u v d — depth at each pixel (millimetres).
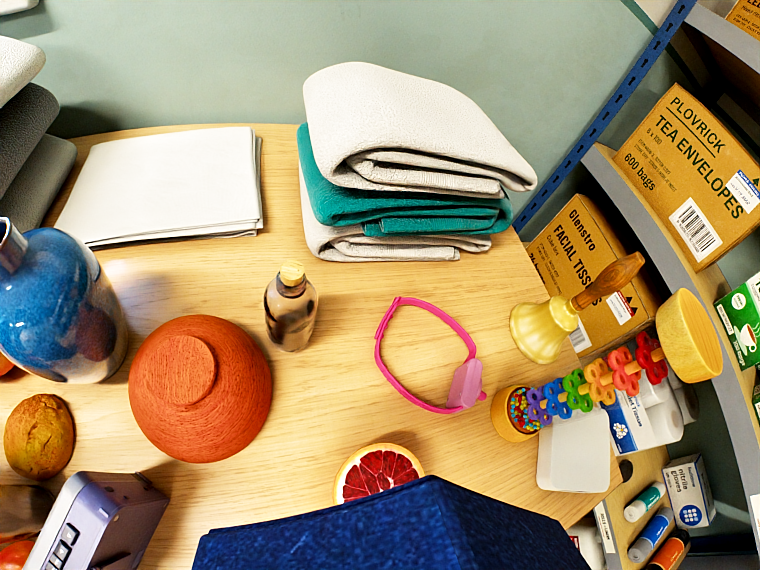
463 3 337
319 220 255
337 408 240
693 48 395
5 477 96
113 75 269
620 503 541
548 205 846
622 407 583
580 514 236
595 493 253
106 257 234
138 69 282
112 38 228
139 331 215
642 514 490
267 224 317
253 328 254
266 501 184
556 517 230
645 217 485
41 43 170
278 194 345
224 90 365
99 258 230
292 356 252
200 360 177
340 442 225
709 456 539
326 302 290
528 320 329
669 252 443
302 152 296
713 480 504
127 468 156
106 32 216
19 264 91
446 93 303
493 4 342
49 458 118
